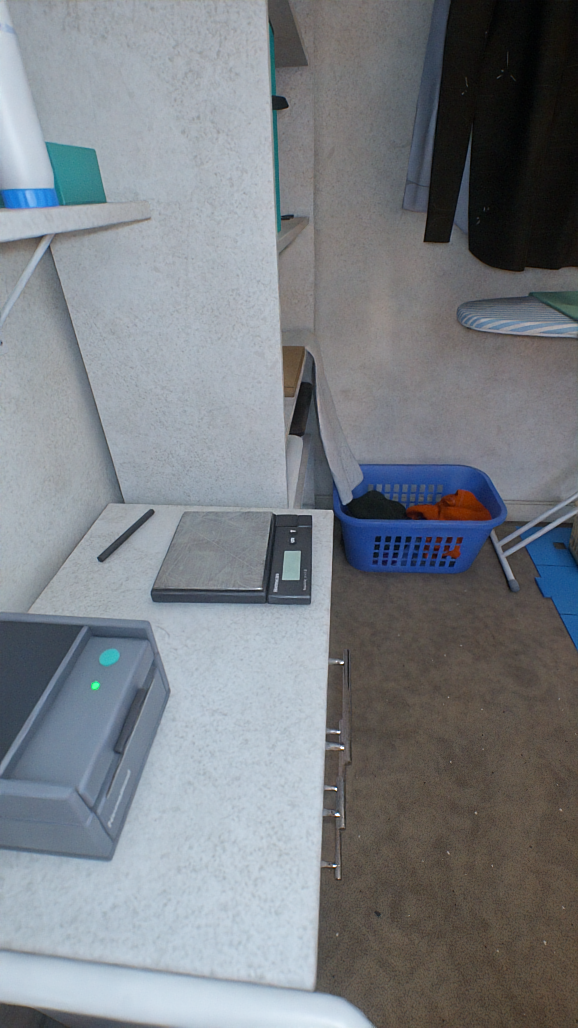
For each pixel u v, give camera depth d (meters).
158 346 0.726
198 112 0.556
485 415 1.681
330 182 1.327
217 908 0.364
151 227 0.631
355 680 1.321
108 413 0.803
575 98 0.994
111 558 0.720
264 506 0.885
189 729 0.486
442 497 1.760
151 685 0.458
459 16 0.894
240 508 0.822
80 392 0.786
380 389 1.664
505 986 0.809
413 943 0.859
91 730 0.374
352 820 1.029
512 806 1.041
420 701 1.260
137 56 0.532
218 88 0.541
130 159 0.589
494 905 0.900
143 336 0.719
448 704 1.250
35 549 0.681
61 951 0.347
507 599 1.557
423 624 1.481
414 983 0.816
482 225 1.142
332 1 1.120
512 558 1.725
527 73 0.961
